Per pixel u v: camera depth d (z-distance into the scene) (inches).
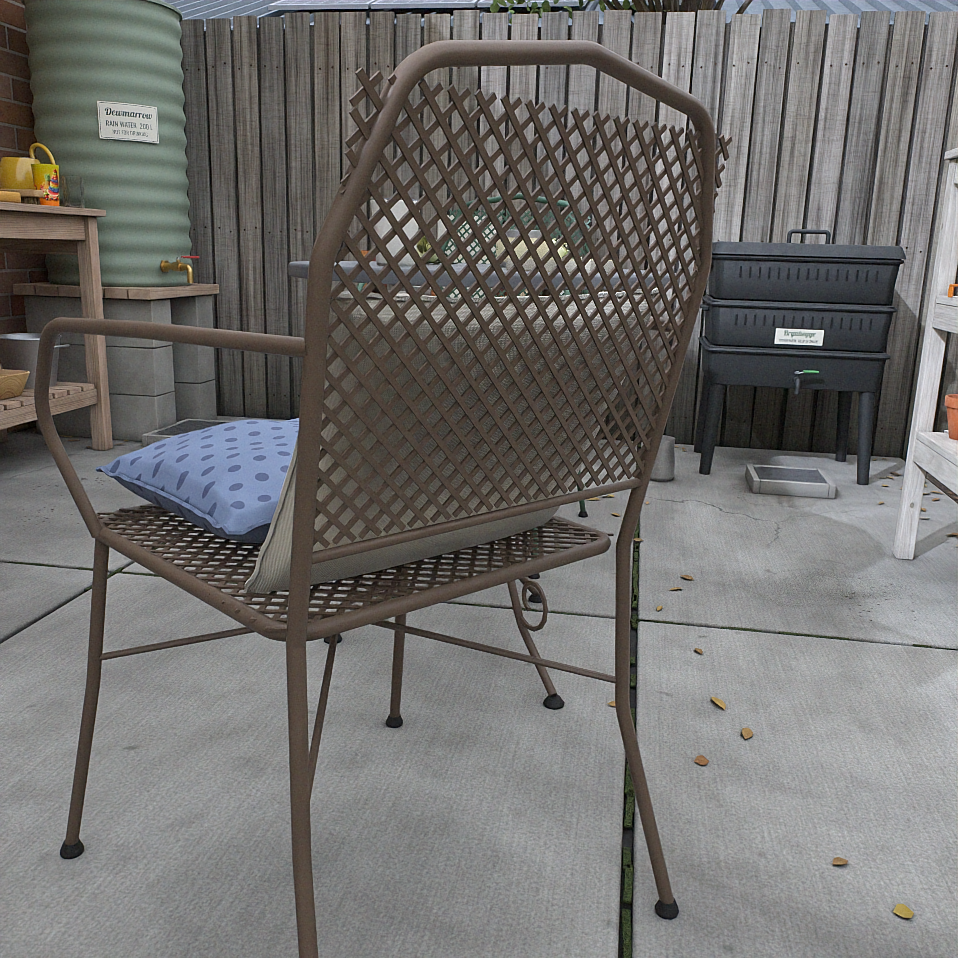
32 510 98.31
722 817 48.17
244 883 42.15
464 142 138.91
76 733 54.45
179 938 38.71
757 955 38.73
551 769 52.16
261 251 148.23
